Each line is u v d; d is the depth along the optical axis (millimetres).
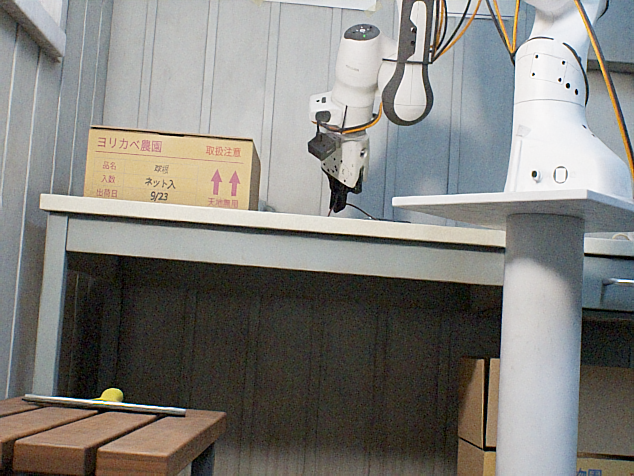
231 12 2658
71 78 2280
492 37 2658
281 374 2543
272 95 2627
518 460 1591
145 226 1970
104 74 2603
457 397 2542
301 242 1970
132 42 2644
